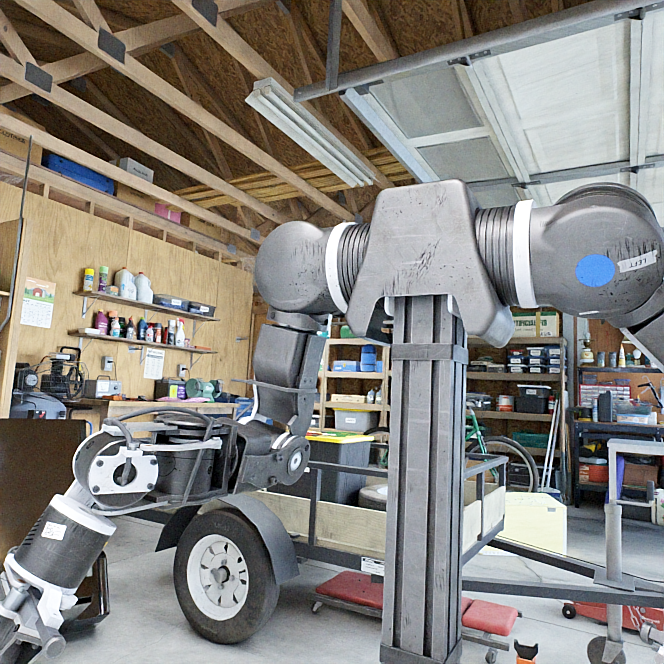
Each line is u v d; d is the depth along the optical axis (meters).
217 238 6.020
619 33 1.751
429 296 0.518
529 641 2.295
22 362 3.639
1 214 3.800
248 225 5.414
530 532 3.620
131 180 4.137
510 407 6.193
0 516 1.829
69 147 3.679
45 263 4.083
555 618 2.561
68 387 3.800
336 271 0.550
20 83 2.801
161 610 2.412
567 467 5.655
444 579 0.475
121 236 4.701
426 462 0.497
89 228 4.422
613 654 2.012
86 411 4.319
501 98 2.158
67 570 0.399
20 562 0.394
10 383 3.236
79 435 2.153
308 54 4.164
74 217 4.303
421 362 0.512
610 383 5.787
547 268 0.461
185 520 2.382
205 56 4.644
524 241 0.460
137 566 2.982
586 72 1.961
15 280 3.280
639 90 1.998
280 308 0.592
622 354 5.768
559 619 2.551
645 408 5.336
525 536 3.615
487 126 2.386
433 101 4.574
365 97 2.236
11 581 0.387
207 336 5.644
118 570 2.902
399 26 4.011
